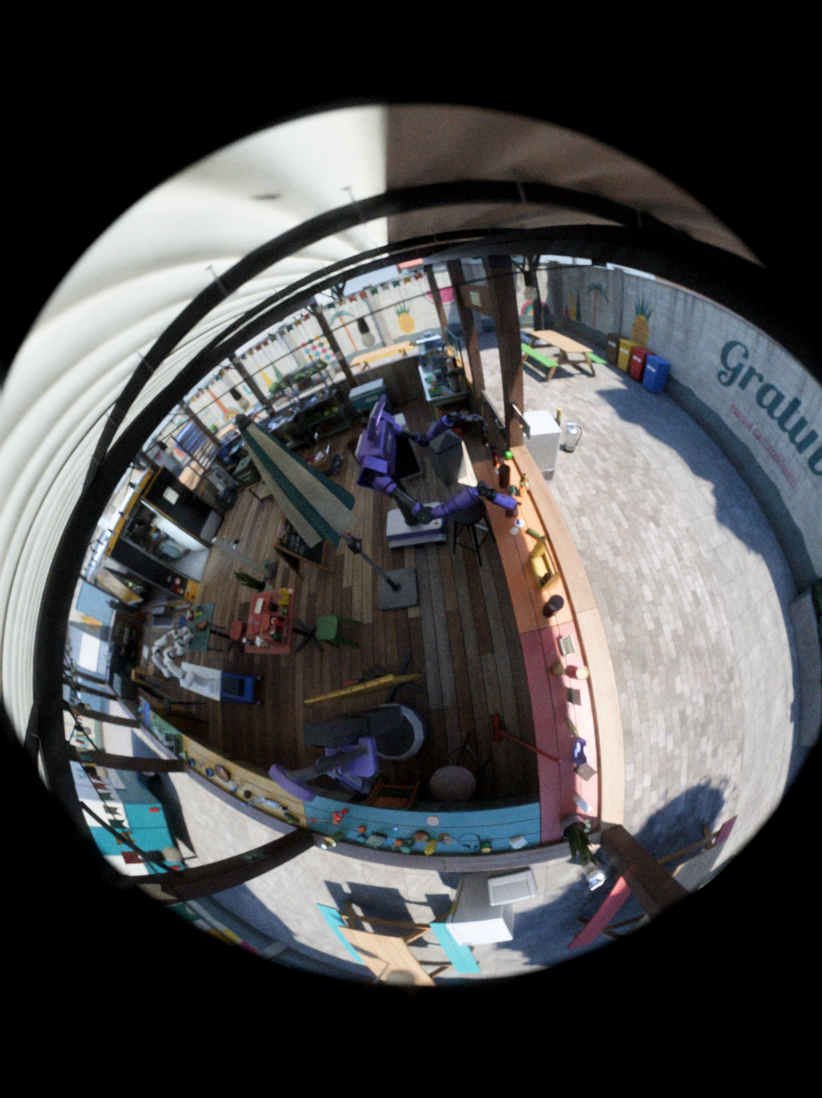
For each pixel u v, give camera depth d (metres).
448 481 3.361
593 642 1.221
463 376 3.047
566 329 5.966
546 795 0.855
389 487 1.811
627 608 2.015
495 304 1.096
